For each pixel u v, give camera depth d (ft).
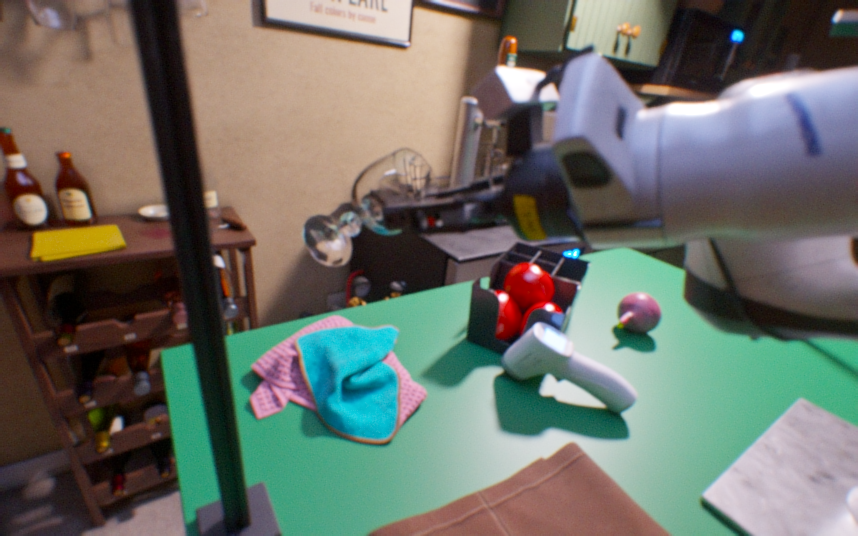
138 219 3.650
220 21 3.542
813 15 9.927
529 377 1.950
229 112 3.871
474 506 1.281
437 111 5.144
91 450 3.577
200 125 3.784
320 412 1.570
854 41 9.481
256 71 3.852
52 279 3.650
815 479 1.537
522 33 4.871
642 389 1.959
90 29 3.119
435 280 3.708
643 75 5.819
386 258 4.420
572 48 4.530
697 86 5.969
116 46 3.240
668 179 0.748
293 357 1.731
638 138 0.786
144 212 3.707
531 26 4.751
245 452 1.416
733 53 6.144
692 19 5.223
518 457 1.521
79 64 3.166
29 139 3.187
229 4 3.527
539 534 1.236
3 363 3.710
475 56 5.115
